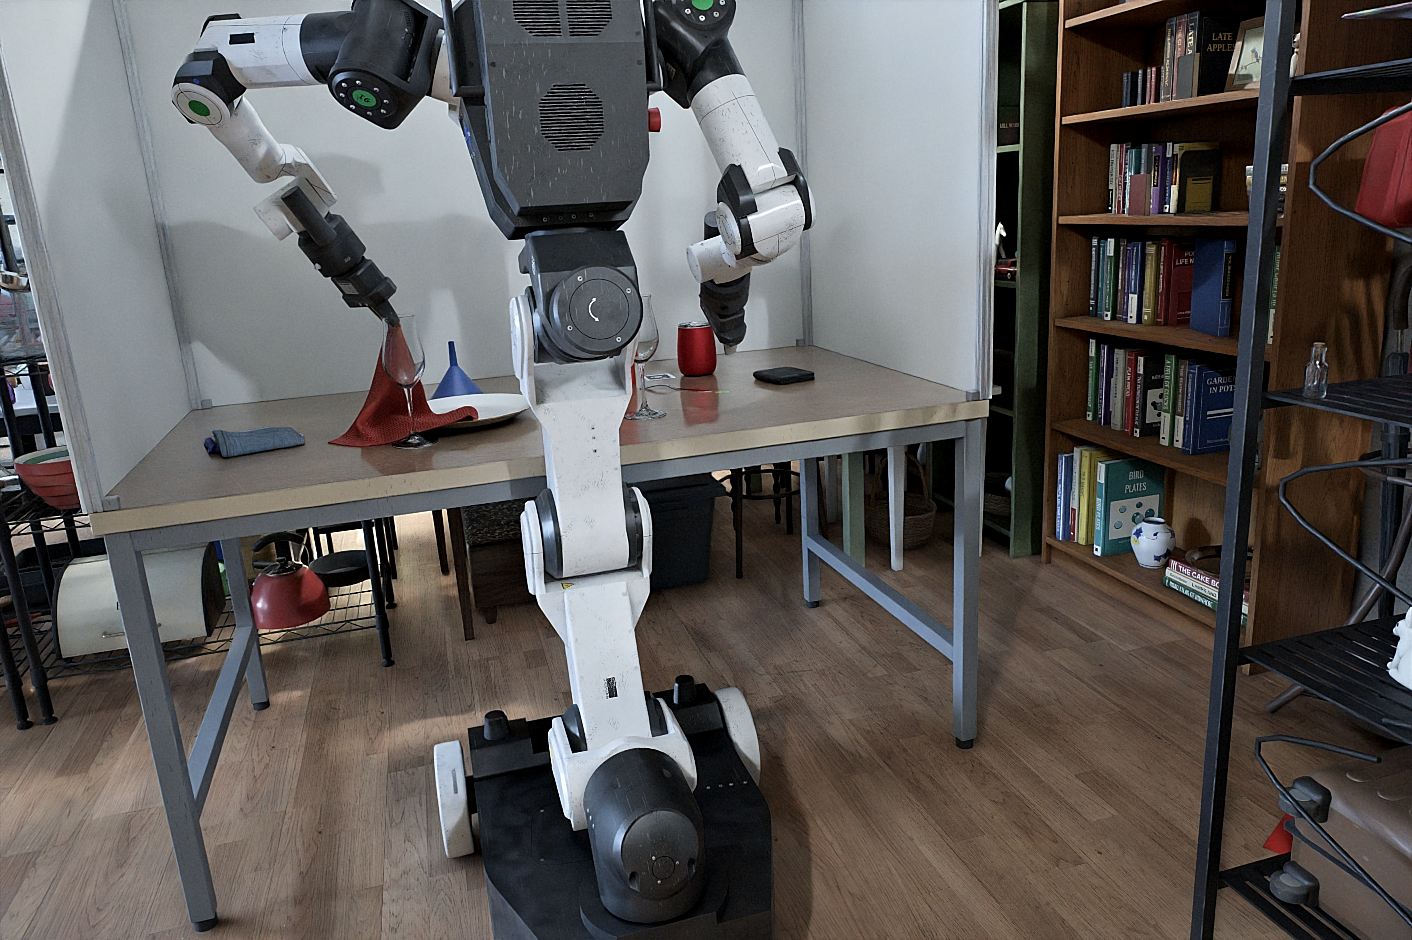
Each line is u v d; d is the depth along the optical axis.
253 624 2.326
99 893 1.748
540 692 2.382
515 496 1.629
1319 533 1.154
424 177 2.254
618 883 1.322
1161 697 2.197
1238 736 2.029
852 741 2.093
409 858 1.795
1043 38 2.680
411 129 2.222
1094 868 1.667
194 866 1.608
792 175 1.398
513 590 2.762
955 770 1.968
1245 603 2.305
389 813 1.934
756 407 1.892
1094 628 2.551
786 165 1.396
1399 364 1.894
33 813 2.002
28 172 1.327
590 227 1.376
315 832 1.887
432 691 2.418
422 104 2.218
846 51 2.218
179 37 2.050
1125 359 2.694
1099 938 1.513
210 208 2.138
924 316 2.041
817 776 1.975
